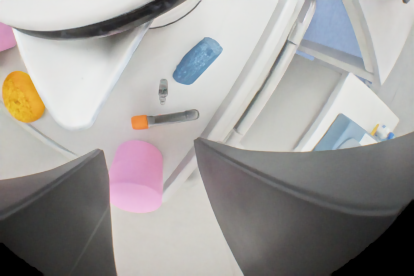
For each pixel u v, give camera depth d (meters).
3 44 0.170
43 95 0.057
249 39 0.228
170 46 0.221
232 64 0.230
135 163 0.190
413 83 0.825
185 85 0.229
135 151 0.211
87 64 0.087
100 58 0.098
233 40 0.226
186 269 0.148
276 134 0.567
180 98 0.231
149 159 0.205
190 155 0.231
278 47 0.326
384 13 0.228
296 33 0.314
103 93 0.062
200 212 0.307
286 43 0.355
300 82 0.593
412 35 0.983
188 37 0.222
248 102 0.336
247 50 0.229
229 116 0.218
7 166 0.173
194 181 0.268
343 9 1.297
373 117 0.454
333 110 0.417
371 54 0.248
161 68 0.224
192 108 0.234
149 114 0.231
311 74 0.561
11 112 0.180
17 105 0.179
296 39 0.312
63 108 0.062
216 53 0.210
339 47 1.338
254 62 0.214
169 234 0.225
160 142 0.238
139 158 0.200
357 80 0.414
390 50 0.241
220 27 0.223
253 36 0.228
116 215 0.224
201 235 0.242
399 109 0.882
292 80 0.637
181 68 0.207
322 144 0.406
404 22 0.239
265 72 0.330
